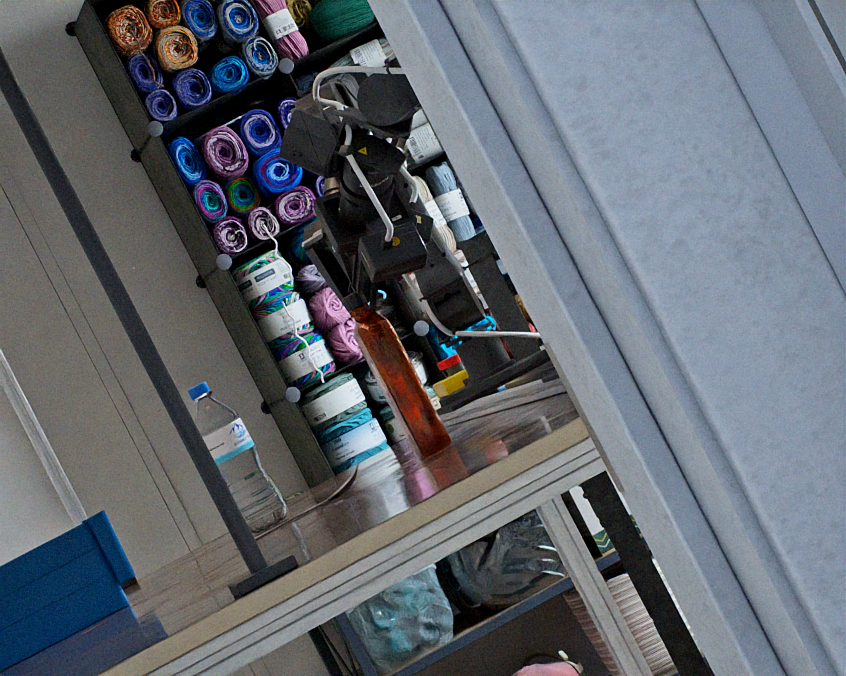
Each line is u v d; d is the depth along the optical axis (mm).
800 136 802
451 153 837
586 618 5329
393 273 2849
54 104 5491
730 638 811
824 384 783
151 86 5175
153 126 5148
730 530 797
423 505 2326
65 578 3099
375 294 3018
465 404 3324
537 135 787
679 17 785
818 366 783
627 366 813
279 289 5184
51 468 3590
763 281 782
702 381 779
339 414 5183
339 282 3039
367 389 5387
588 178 780
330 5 5269
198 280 5431
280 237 5301
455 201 5298
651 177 779
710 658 878
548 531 3757
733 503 785
